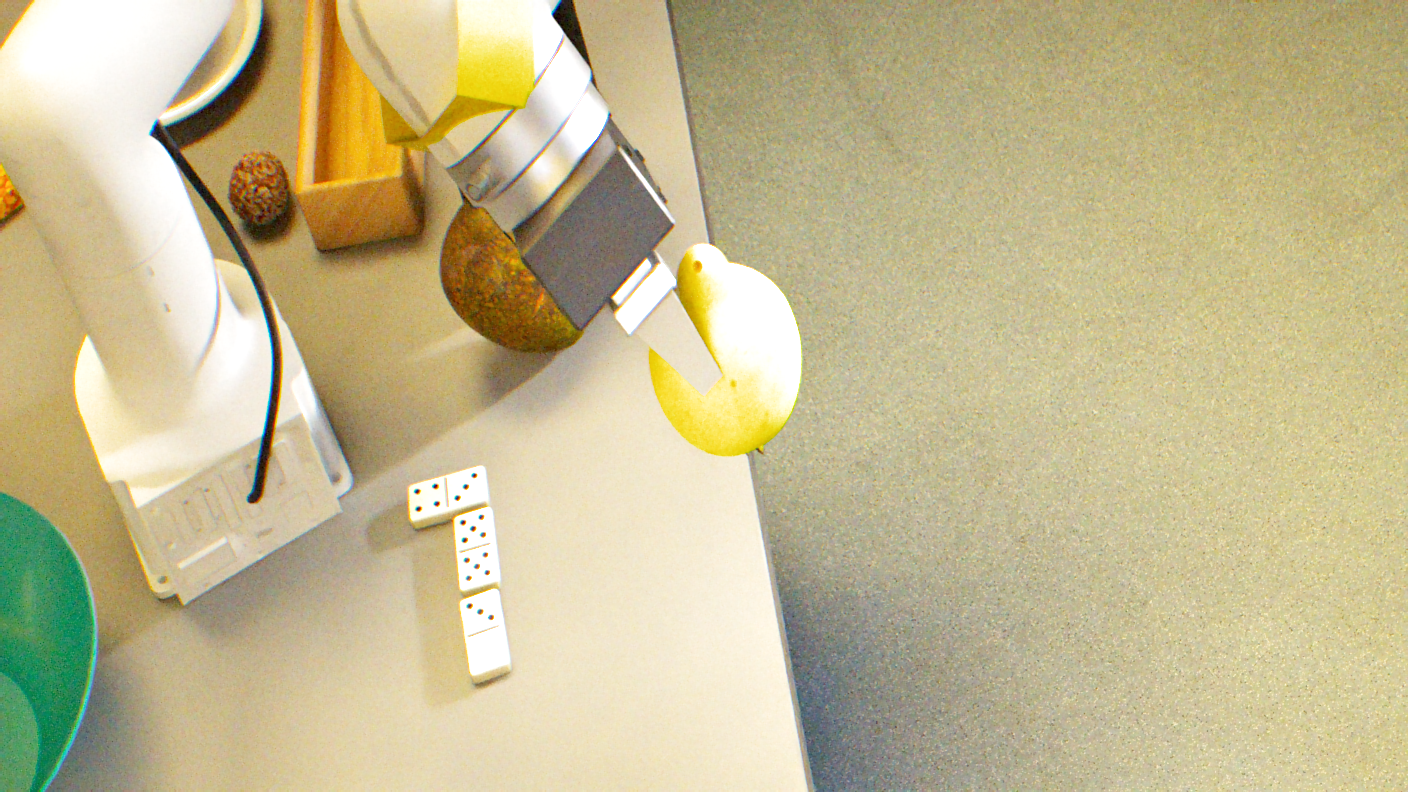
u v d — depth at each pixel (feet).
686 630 5.634
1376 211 9.231
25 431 5.996
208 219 6.232
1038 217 9.328
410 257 6.137
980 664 8.541
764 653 5.594
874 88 9.645
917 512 8.817
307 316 6.083
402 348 6.022
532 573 5.726
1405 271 9.108
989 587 8.667
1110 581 8.644
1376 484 8.734
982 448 8.912
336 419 5.947
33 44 5.148
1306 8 9.663
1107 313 9.122
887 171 9.469
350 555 5.782
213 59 6.422
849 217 9.390
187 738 5.606
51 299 6.160
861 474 8.901
